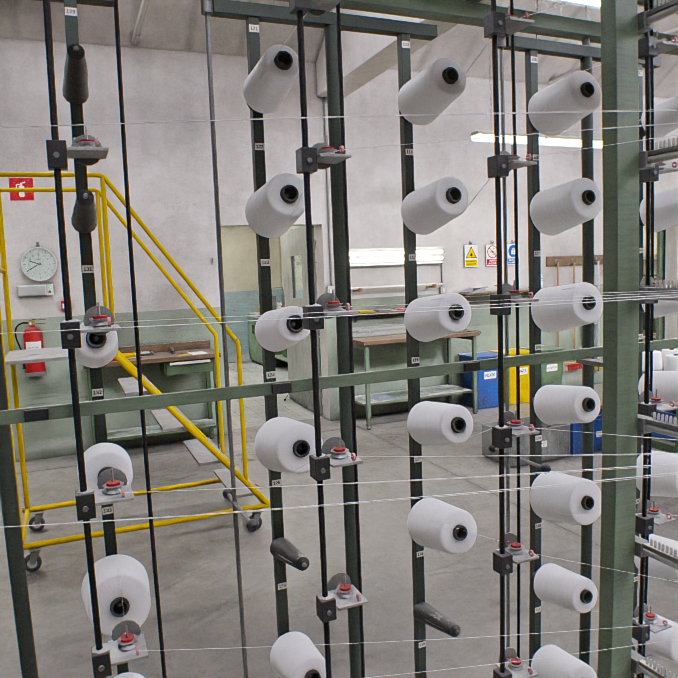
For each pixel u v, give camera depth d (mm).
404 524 4091
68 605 3205
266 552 3758
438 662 2631
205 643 2836
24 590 1368
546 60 7376
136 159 6012
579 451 5378
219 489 4900
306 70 6570
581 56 1825
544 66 7453
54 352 3832
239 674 2603
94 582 1011
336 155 1083
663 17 1184
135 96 5960
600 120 8095
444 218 1486
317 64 6552
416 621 1771
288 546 1512
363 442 6074
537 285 1825
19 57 5560
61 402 5936
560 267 8033
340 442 1204
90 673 2634
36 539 4051
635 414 1306
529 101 1713
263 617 3040
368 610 3068
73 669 2664
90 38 5720
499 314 1252
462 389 7149
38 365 5686
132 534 4089
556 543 3708
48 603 3230
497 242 1252
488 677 2516
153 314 6191
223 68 6248
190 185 6223
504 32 1204
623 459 1304
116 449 1297
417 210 1524
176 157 6151
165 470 5430
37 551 3585
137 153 6011
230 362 11833
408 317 1597
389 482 4909
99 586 1249
